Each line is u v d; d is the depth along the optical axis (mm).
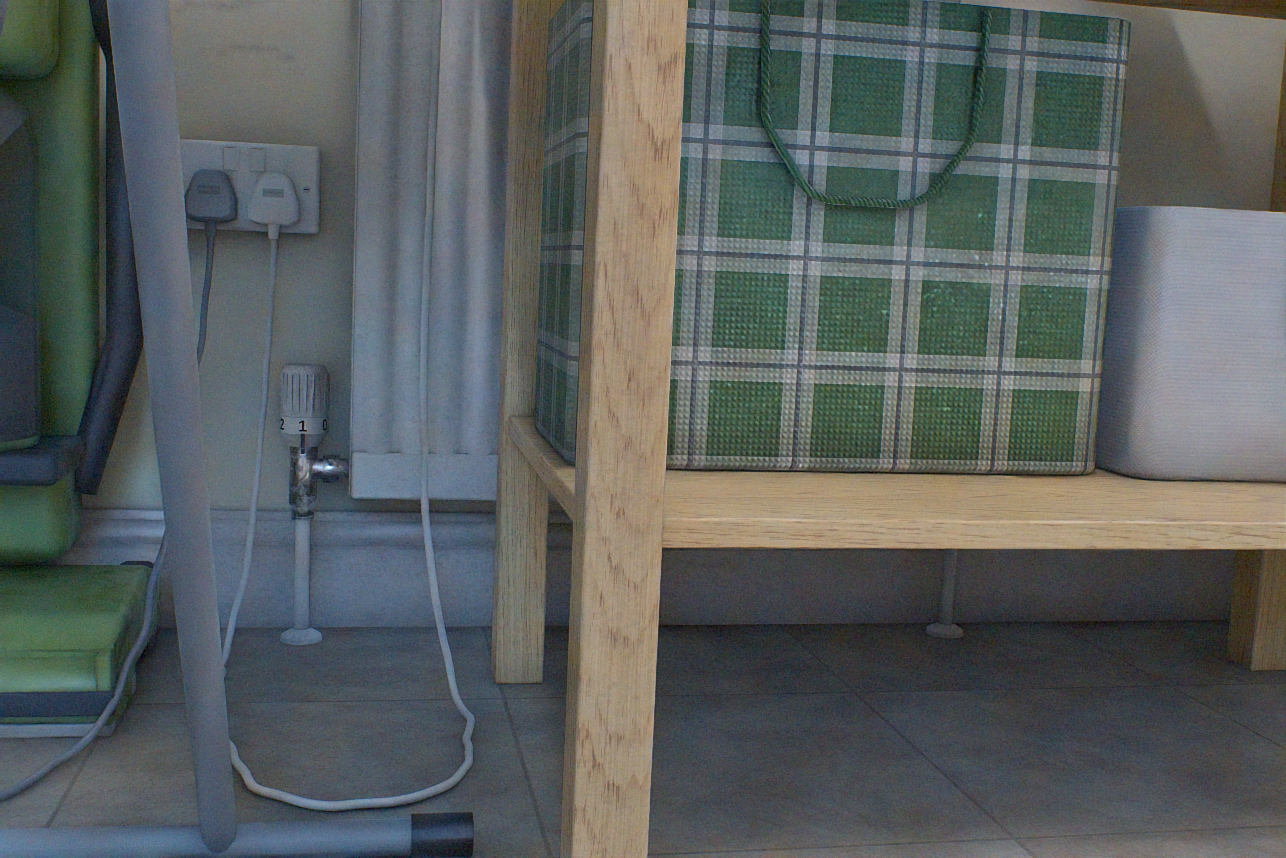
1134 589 1592
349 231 1388
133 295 1248
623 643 762
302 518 1342
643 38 722
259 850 854
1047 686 1321
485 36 1296
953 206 951
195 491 646
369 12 1278
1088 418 992
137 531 1368
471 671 1288
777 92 917
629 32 720
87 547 1361
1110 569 1582
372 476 1326
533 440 1063
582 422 764
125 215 1235
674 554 1479
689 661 1353
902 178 941
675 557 1479
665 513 775
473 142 1311
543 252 1080
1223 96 1555
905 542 792
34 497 1200
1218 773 1101
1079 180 967
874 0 922
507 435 1224
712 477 916
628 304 738
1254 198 1578
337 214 1384
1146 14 1524
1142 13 1523
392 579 1423
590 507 748
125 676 1087
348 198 1384
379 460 1326
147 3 485
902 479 946
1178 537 826
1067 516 824
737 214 922
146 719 1116
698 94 907
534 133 1195
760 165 921
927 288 955
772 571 1503
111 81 1221
